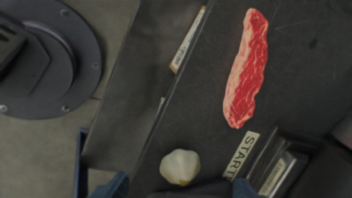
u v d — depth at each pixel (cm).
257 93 32.2
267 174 36.1
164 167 29.5
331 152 30.4
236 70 28.6
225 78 29.8
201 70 28.4
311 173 32.1
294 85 33.6
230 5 26.4
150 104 96.3
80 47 95.0
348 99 38.1
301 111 36.0
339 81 35.9
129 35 83.7
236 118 31.4
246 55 28.3
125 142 99.6
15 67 81.0
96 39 95.8
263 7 27.6
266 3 27.5
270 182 36.0
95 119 92.0
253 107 31.5
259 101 32.8
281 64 31.5
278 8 28.2
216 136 32.9
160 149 31.0
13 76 81.8
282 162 35.2
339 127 31.7
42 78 86.3
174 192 32.7
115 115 93.6
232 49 28.5
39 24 84.9
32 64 82.1
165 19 85.2
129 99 92.8
